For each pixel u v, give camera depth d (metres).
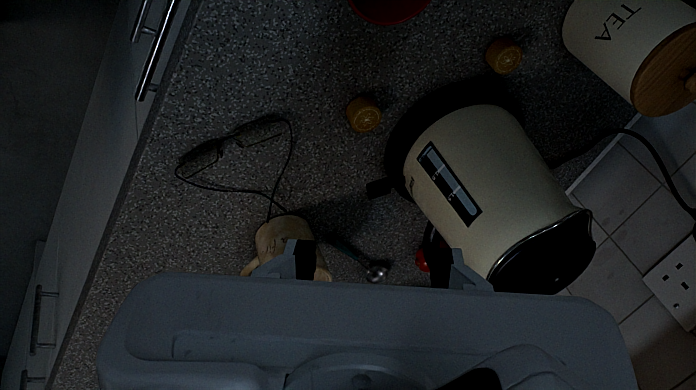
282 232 0.680
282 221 0.694
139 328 0.209
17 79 1.402
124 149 0.877
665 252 0.726
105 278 0.687
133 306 0.220
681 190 0.723
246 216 0.689
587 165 0.835
